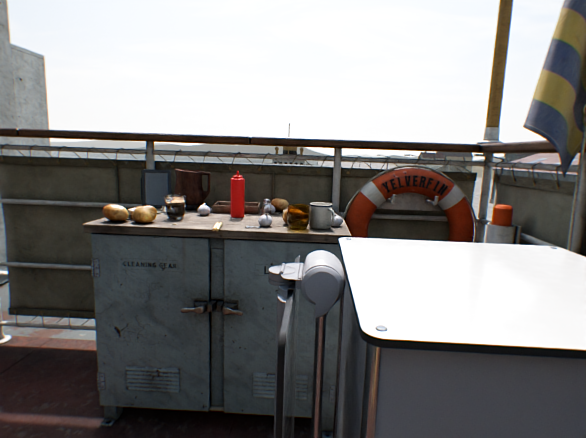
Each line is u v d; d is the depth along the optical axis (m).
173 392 1.372
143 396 1.379
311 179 1.807
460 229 1.667
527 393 0.369
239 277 1.294
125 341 1.348
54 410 1.468
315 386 0.543
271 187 1.820
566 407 0.369
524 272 0.571
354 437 0.497
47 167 1.845
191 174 1.619
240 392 1.361
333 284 0.516
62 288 1.941
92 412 1.464
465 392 0.372
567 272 0.579
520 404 0.371
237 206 1.491
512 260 0.638
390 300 0.440
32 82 5.031
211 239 1.296
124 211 1.315
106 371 1.369
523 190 1.478
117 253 1.298
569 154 1.009
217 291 1.324
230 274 1.294
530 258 0.656
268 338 1.325
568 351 0.340
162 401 1.379
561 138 0.939
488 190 1.740
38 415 1.438
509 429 0.376
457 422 0.377
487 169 1.726
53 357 1.835
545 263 0.627
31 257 1.930
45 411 1.461
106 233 1.300
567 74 0.924
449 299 0.450
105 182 1.849
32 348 1.910
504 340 0.351
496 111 1.673
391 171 1.671
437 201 1.614
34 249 1.925
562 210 1.245
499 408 0.373
